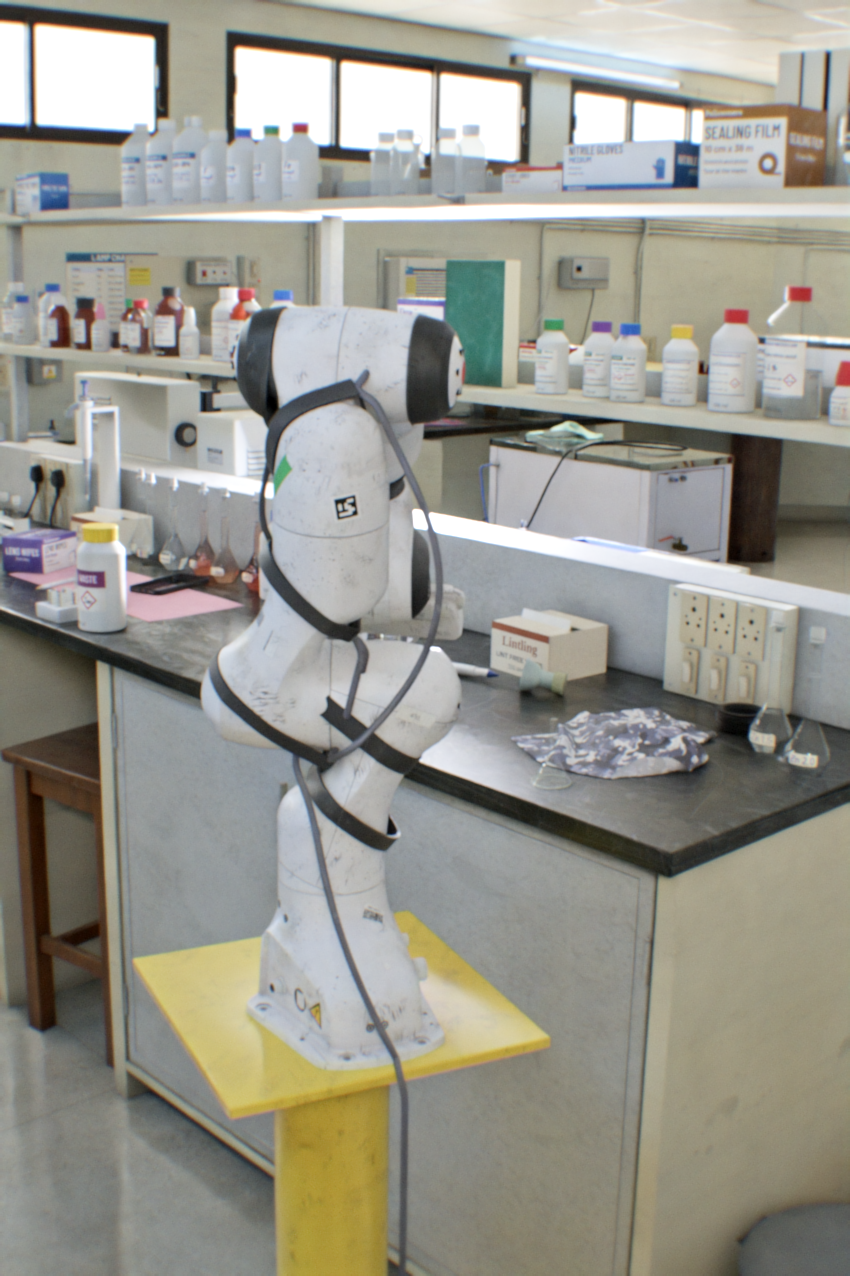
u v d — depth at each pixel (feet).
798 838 5.921
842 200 5.988
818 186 6.493
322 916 4.910
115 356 10.152
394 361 4.519
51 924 9.943
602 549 8.080
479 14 20.705
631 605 7.564
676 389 7.006
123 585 8.283
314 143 8.672
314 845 4.872
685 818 5.618
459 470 24.021
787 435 6.357
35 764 8.936
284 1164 5.204
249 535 9.867
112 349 10.819
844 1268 5.484
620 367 7.116
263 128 8.856
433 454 21.293
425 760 6.228
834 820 6.092
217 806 7.585
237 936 7.632
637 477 16.730
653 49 23.554
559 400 7.276
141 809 8.149
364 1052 4.762
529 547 8.094
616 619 7.651
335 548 4.503
